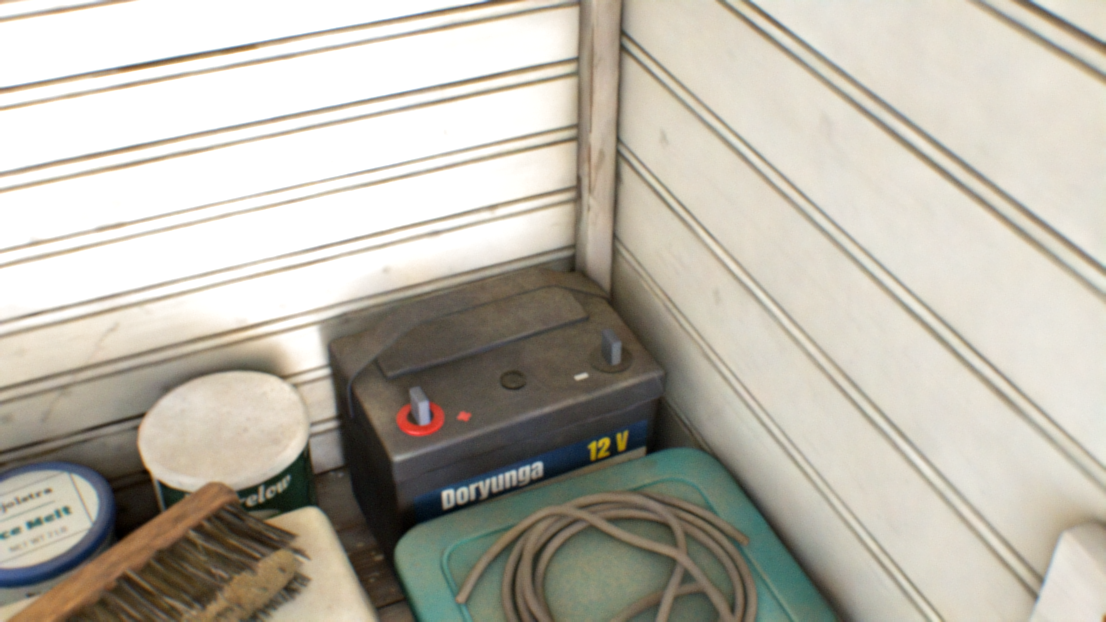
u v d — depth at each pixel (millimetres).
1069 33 491
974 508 627
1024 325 555
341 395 877
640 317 945
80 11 721
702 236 819
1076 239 513
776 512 819
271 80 792
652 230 887
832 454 735
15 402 847
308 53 794
